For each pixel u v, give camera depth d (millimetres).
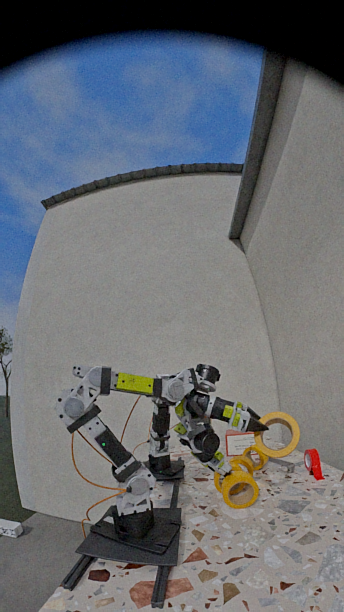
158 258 1730
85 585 205
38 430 1572
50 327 1747
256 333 1486
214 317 1554
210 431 481
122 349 1603
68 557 886
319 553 195
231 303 1558
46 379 1650
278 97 350
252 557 251
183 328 1570
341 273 584
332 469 497
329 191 465
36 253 2012
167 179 2000
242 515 411
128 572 250
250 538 311
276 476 594
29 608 398
